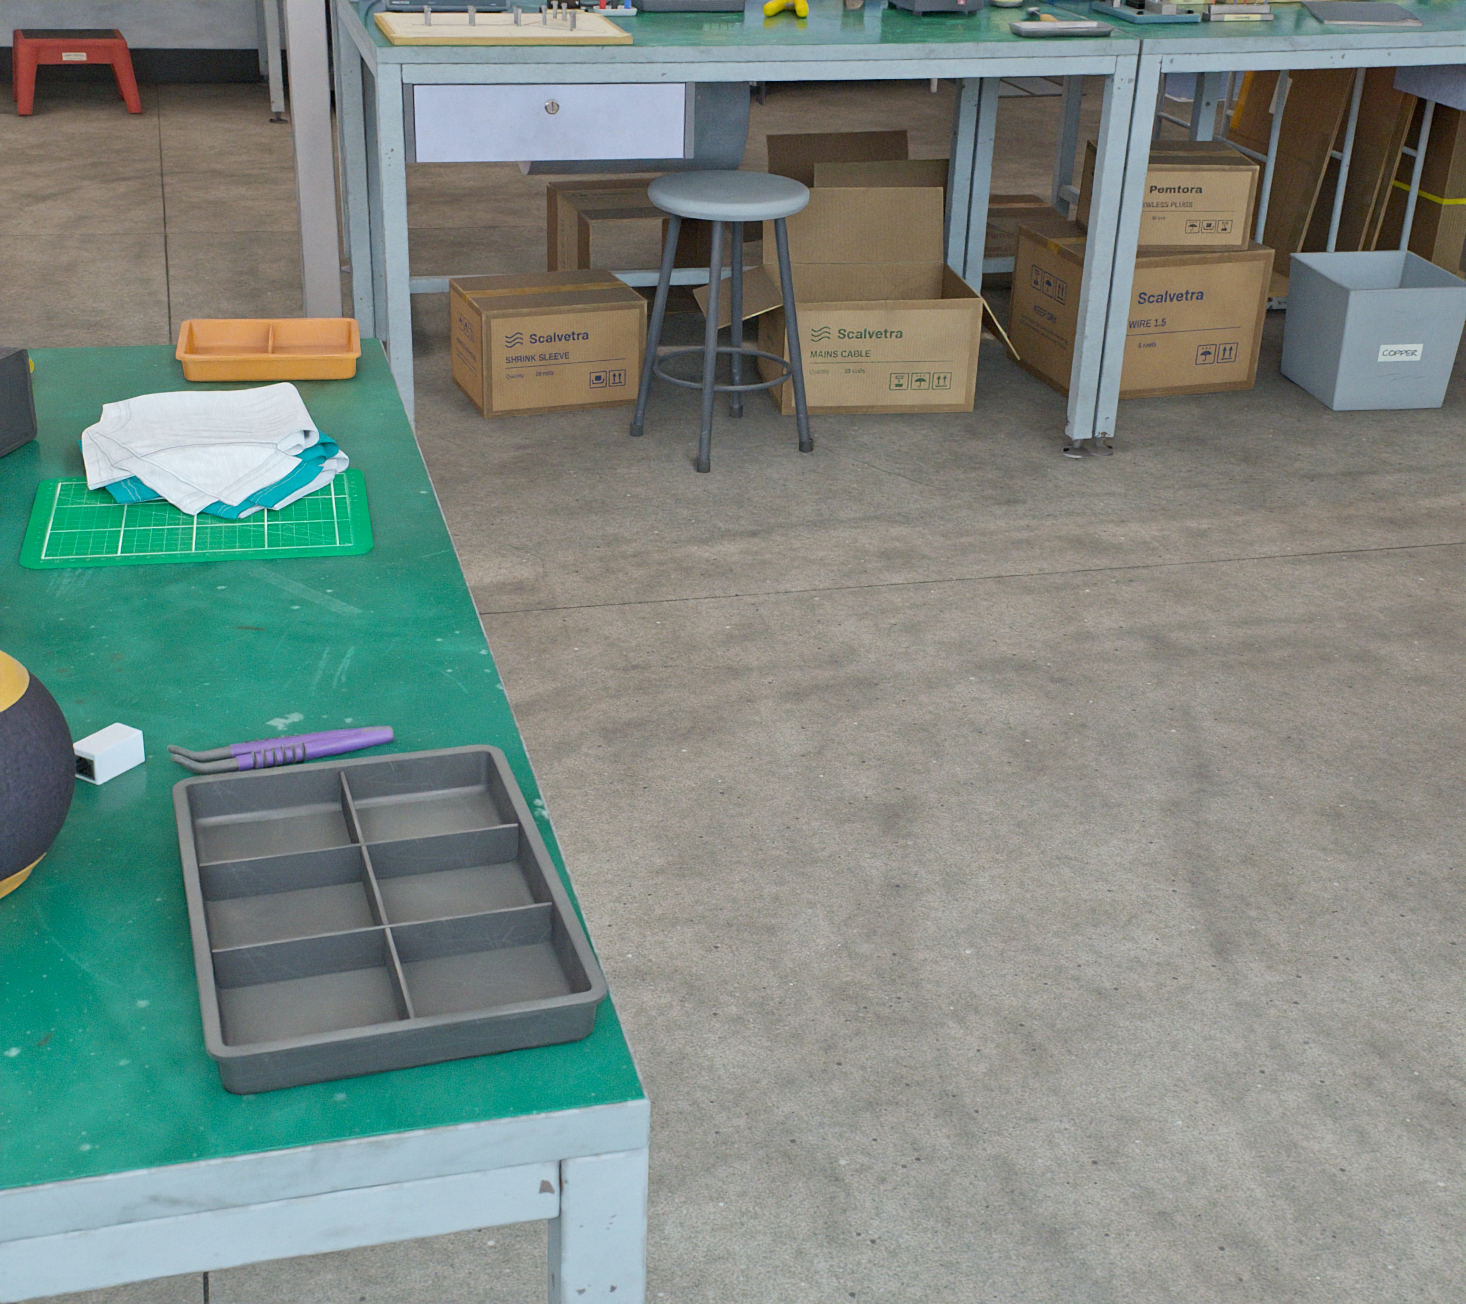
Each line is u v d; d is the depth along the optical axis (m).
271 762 1.181
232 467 1.562
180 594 1.404
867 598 3.349
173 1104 0.905
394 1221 0.911
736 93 4.733
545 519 3.625
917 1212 1.996
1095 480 3.893
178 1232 0.885
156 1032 0.952
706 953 2.389
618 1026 0.965
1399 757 2.897
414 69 3.412
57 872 1.076
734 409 4.163
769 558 3.493
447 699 1.271
